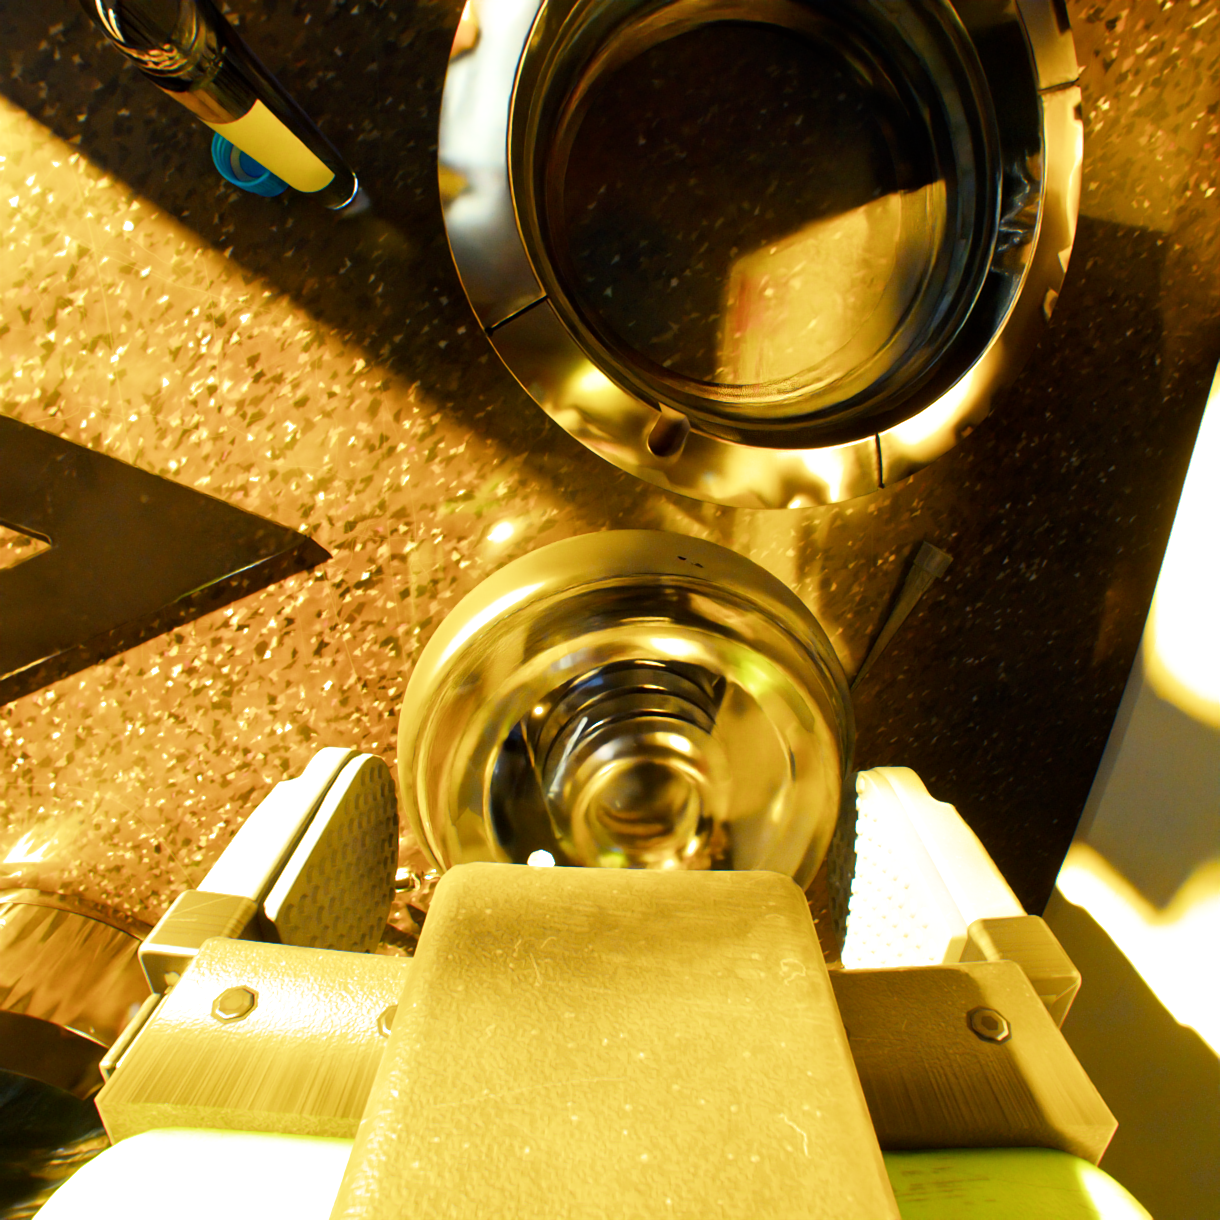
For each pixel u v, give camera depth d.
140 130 0.138
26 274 0.143
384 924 0.129
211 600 0.173
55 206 0.140
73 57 0.133
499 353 0.126
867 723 0.209
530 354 0.125
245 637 0.177
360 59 0.139
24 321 0.146
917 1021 0.067
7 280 0.143
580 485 0.176
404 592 0.179
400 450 0.168
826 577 0.192
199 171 0.142
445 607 0.181
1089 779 0.230
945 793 0.222
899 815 0.112
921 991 0.071
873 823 0.119
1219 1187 0.111
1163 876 0.123
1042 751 0.223
